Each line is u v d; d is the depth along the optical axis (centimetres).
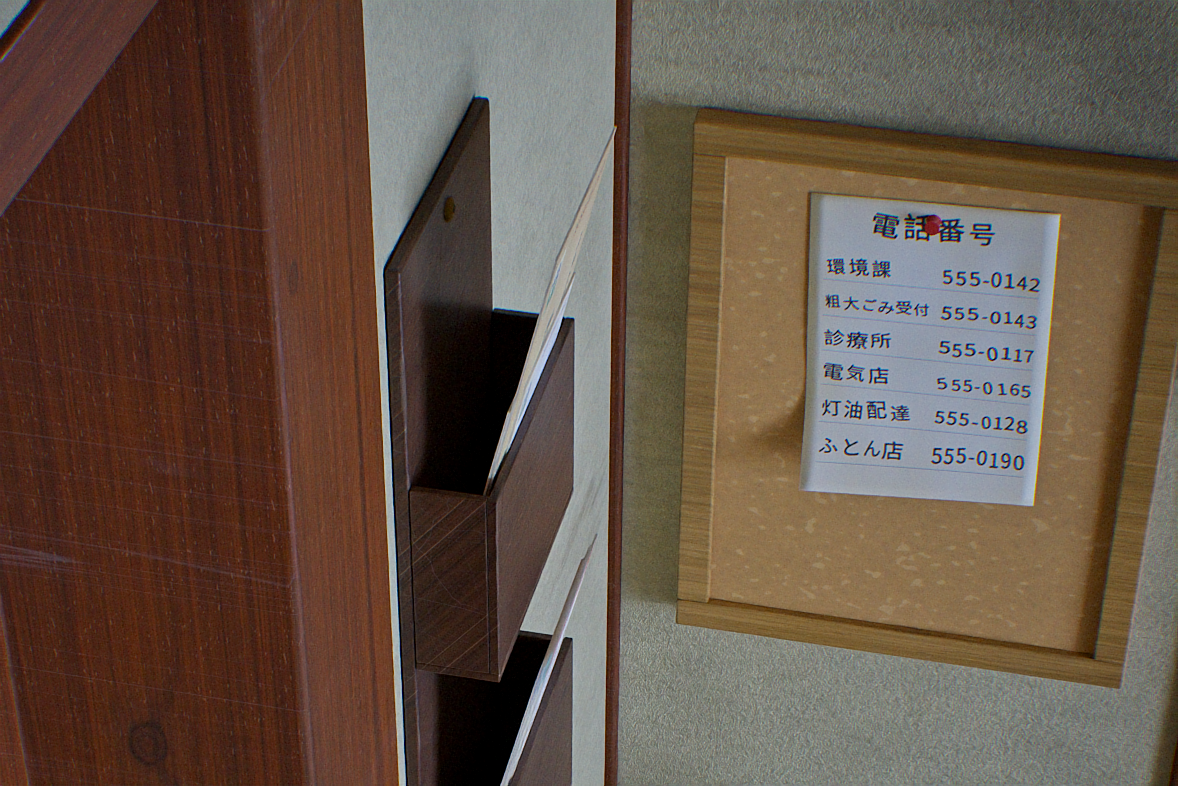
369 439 125.9
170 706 124.3
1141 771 198.2
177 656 122.3
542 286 161.4
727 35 170.4
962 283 175.6
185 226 108.1
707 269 178.6
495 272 149.1
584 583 189.2
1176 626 189.7
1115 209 170.0
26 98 83.3
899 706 199.8
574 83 161.6
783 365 182.6
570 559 182.9
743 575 194.1
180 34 102.8
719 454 188.2
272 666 121.4
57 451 116.7
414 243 128.6
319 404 117.2
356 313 120.7
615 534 195.2
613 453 190.9
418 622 139.4
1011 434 181.6
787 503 189.4
